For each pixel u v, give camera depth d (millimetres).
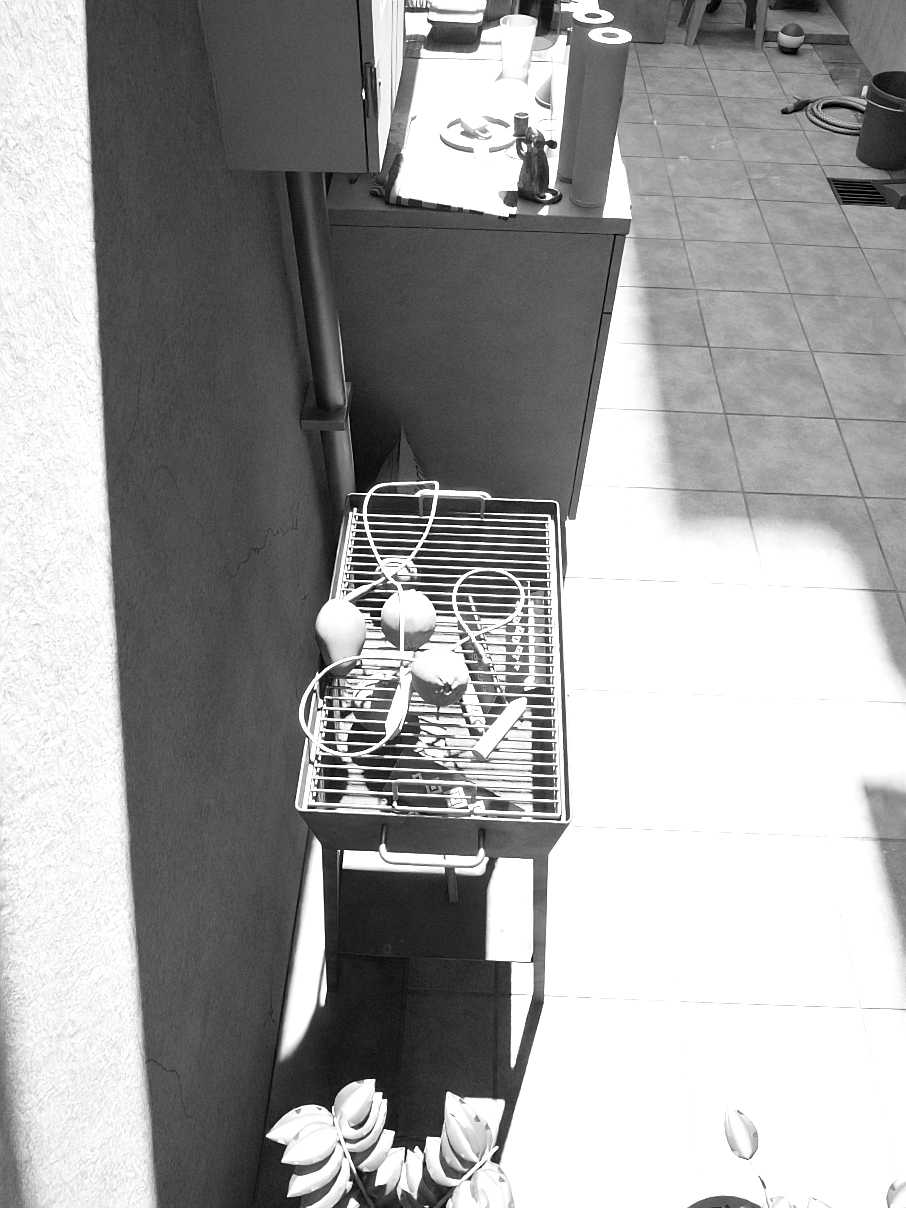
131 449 694
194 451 853
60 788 593
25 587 535
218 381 922
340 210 1413
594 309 1536
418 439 1796
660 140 3348
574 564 1993
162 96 720
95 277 612
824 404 2360
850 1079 1339
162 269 742
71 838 612
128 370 680
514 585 1211
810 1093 1327
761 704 1766
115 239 643
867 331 2575
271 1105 1312
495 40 1877
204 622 910
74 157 570
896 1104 1317
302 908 1501
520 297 1525
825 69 3834
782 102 3594
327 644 953
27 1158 558
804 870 1550
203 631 908
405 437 1748
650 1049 1366
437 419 1751
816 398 2375
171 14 729
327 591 1705
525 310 1545
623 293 2680
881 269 2791
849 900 1516
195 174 815
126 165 655
